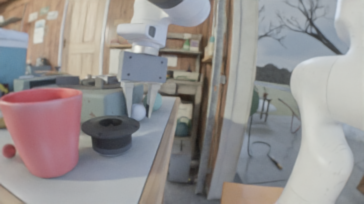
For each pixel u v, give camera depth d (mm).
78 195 116
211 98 977
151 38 280
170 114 450
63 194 110
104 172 164
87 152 198
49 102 110
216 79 956
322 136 179
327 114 177
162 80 361
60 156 128
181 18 277
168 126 350
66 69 2101
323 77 172
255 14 817
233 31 834
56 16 1929
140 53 316
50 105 111
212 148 1146
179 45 2000
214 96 975
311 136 190
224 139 947
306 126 203
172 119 404
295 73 252
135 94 434
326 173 148
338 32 175
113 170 171
